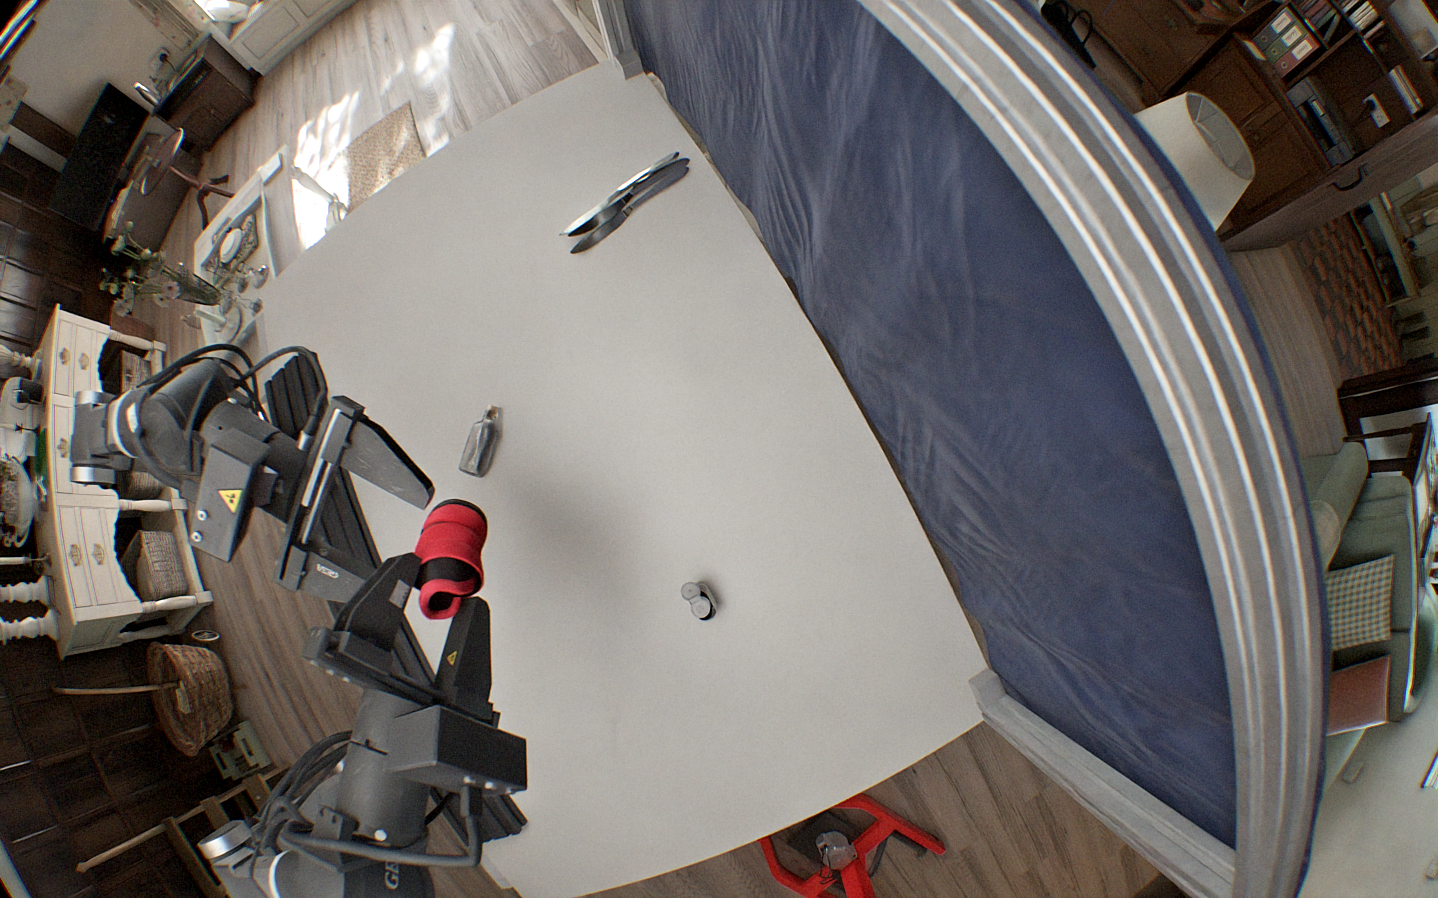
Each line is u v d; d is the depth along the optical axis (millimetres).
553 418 684
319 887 146
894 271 412
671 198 710
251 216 1100
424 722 201
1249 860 130
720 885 1449
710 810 640
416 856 175
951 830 1466
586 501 675
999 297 302
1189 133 488
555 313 696
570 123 723
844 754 648
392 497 674
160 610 1297
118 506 1084
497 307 697
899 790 1483
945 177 278
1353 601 887
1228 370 127
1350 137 732
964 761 1490
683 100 670
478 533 356
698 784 643
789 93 386
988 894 1434
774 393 687
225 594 1515
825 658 659
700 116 652
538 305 697
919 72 237
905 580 668
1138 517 251
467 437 681
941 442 508
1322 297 1661
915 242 354
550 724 649
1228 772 202
